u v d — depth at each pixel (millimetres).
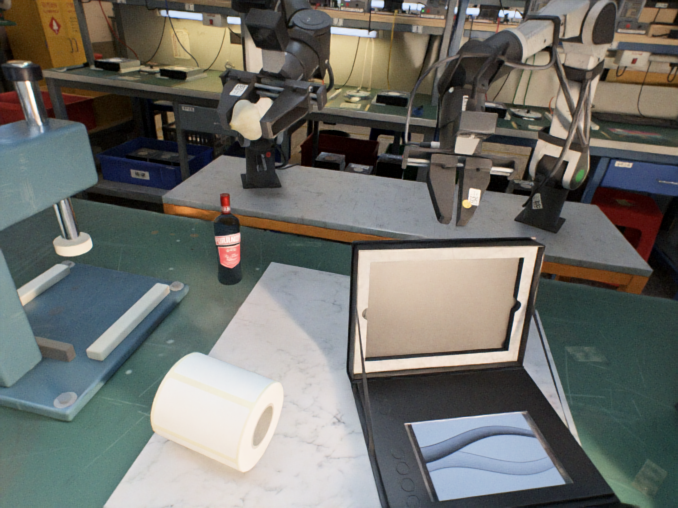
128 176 2396
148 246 792
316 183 1049
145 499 402
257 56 878
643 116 2136
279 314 648
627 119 1980
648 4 1833
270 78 576
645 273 801
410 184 1091
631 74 2223
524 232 895
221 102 547
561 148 838
